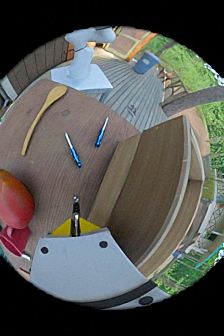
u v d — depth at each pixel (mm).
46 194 153
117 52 825
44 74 469
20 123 108
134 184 91
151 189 67
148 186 72
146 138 104
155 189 64
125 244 58
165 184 57
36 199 141
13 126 97
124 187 105
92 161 198
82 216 190
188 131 53
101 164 207
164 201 51
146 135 107
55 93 136
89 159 195
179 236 116
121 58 1062
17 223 55
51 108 144
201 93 494
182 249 923
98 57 801
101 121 202
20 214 67
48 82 118
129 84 1148
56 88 131
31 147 134
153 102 1434
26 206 86
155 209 55
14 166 112
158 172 68
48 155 155
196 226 1030
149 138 98
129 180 102
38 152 143
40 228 137
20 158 121
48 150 154
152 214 55
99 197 165
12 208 55
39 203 144
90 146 194
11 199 59
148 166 83
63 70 245
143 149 102
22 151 117
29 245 101
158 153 76
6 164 97
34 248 108
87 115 186
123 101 1100
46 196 153
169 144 66
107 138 211
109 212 111
